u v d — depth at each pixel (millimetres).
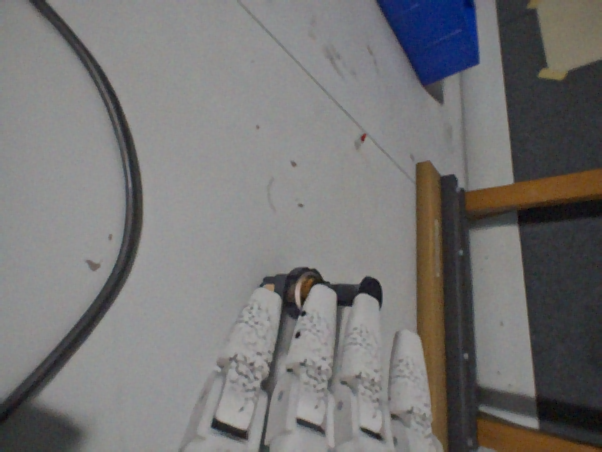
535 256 521
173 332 123
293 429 70
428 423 94
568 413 446
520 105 602
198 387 129
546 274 505
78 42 104
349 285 135
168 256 125
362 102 281
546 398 465
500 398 497
